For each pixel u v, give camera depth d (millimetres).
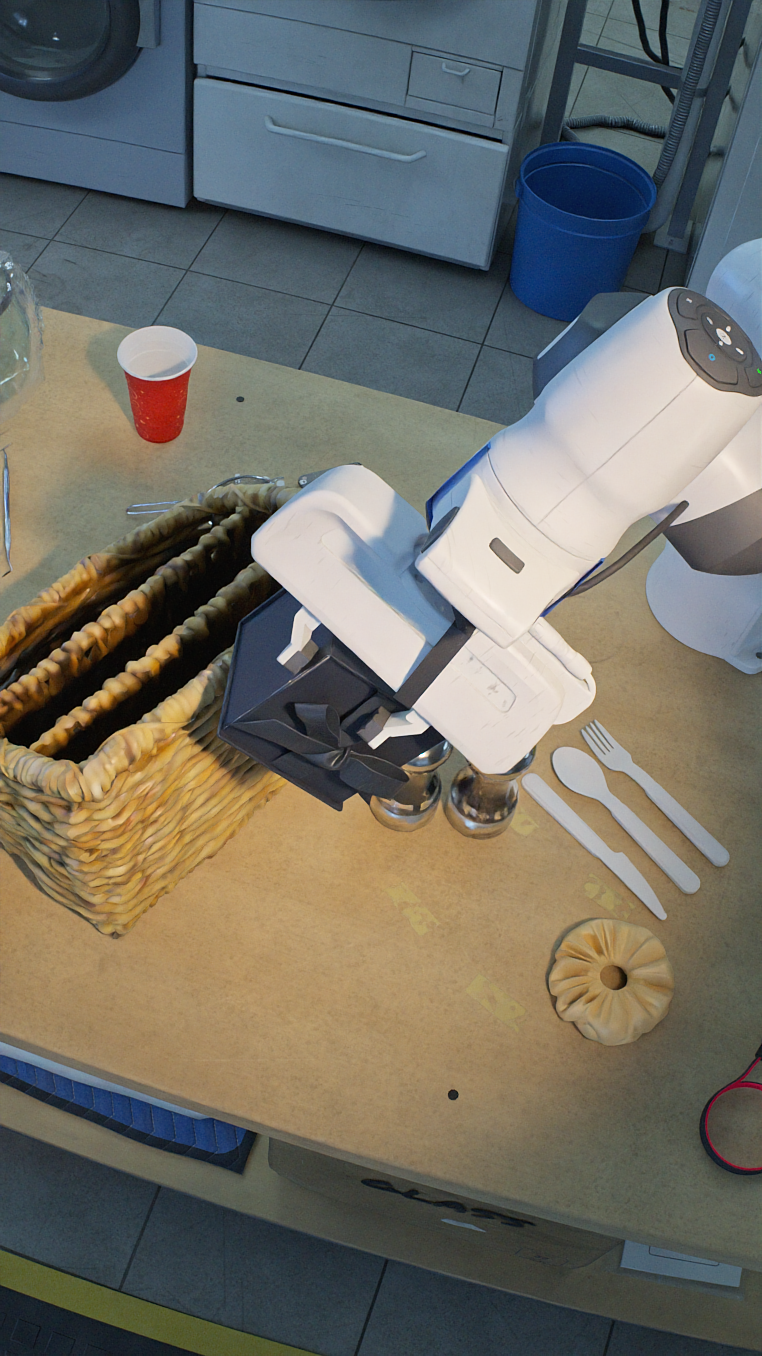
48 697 1072
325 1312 1700
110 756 886
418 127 2626
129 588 1211
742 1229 982
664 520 728
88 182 2971
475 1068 1049
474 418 1458
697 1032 1077
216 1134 1637
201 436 1413
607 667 1282
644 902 1138
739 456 721
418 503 1381
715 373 627
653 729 1245
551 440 666
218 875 1130
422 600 735
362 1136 1011
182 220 2969
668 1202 993
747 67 2500
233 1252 1740
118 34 2556
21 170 2991
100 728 1003
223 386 1458
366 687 818
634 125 3328
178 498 1362
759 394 645
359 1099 1028
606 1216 984
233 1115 1018
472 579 659
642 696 1266
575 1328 1705
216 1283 1713
